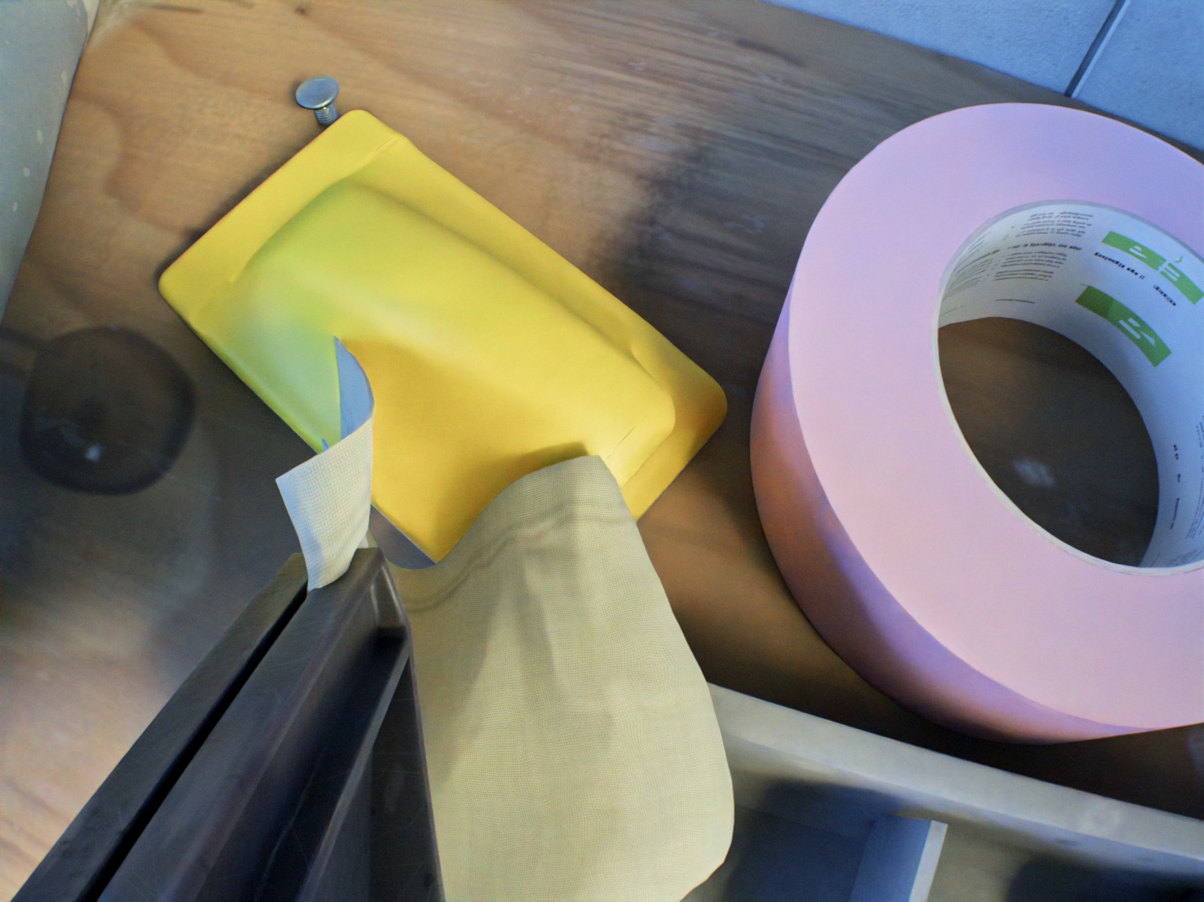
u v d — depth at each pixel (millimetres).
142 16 254
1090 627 133
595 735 127
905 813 156
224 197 225
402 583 178
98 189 227
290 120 234
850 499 142
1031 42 231
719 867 162
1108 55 223
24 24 191
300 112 235
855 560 142
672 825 122
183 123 235
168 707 64
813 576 166
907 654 148
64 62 211
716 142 229
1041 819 130
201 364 206
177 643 181
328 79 223
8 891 159
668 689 128
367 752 77
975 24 234
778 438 164
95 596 185
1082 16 215
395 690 94
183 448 198
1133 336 190
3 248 185
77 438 199
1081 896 157
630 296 211
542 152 228
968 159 168
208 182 227
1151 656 131
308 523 88
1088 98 240
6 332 211
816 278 157
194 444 198
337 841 75
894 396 149
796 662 179
